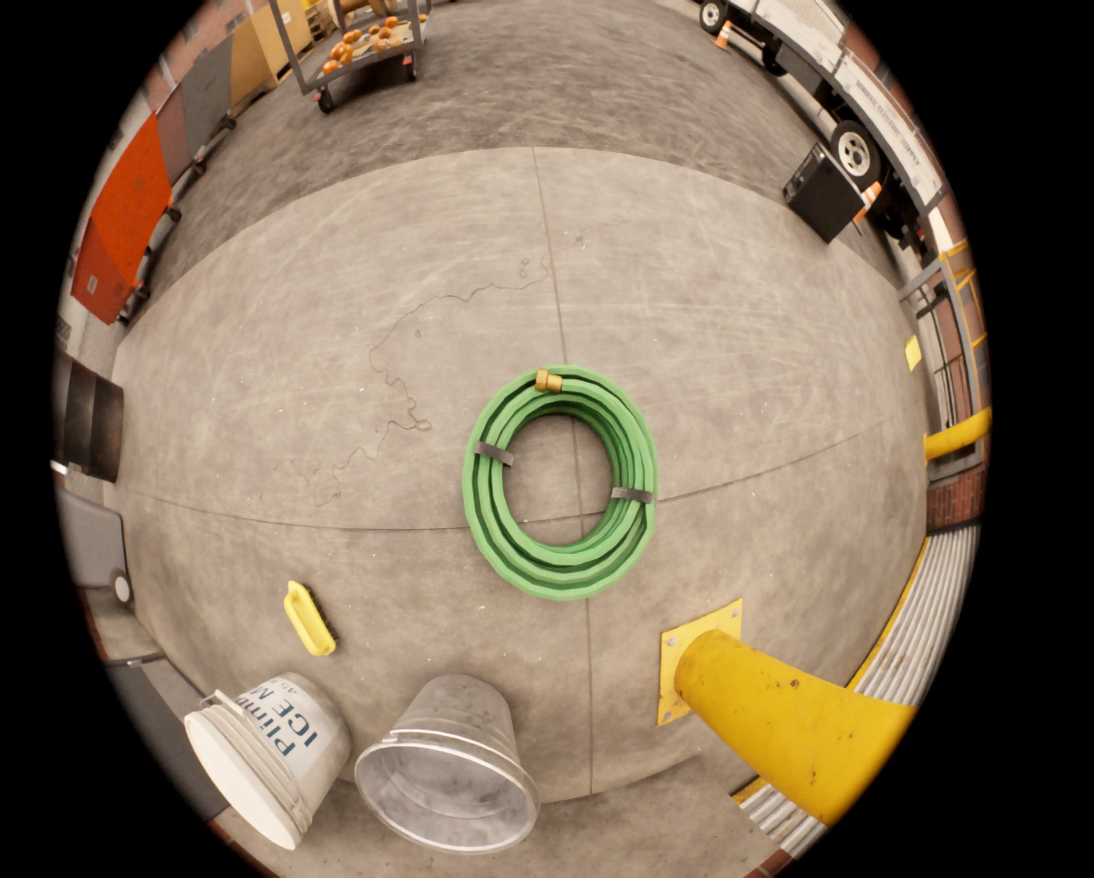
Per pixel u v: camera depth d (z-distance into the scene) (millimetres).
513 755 308
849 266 822
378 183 732
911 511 542
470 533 550
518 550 475
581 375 512
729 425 608
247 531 517
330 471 562
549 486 573
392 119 820
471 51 986
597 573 447
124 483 458
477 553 543
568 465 582
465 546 545
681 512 566
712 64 1283
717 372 634
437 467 573
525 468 578
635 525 466
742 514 565
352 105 873
